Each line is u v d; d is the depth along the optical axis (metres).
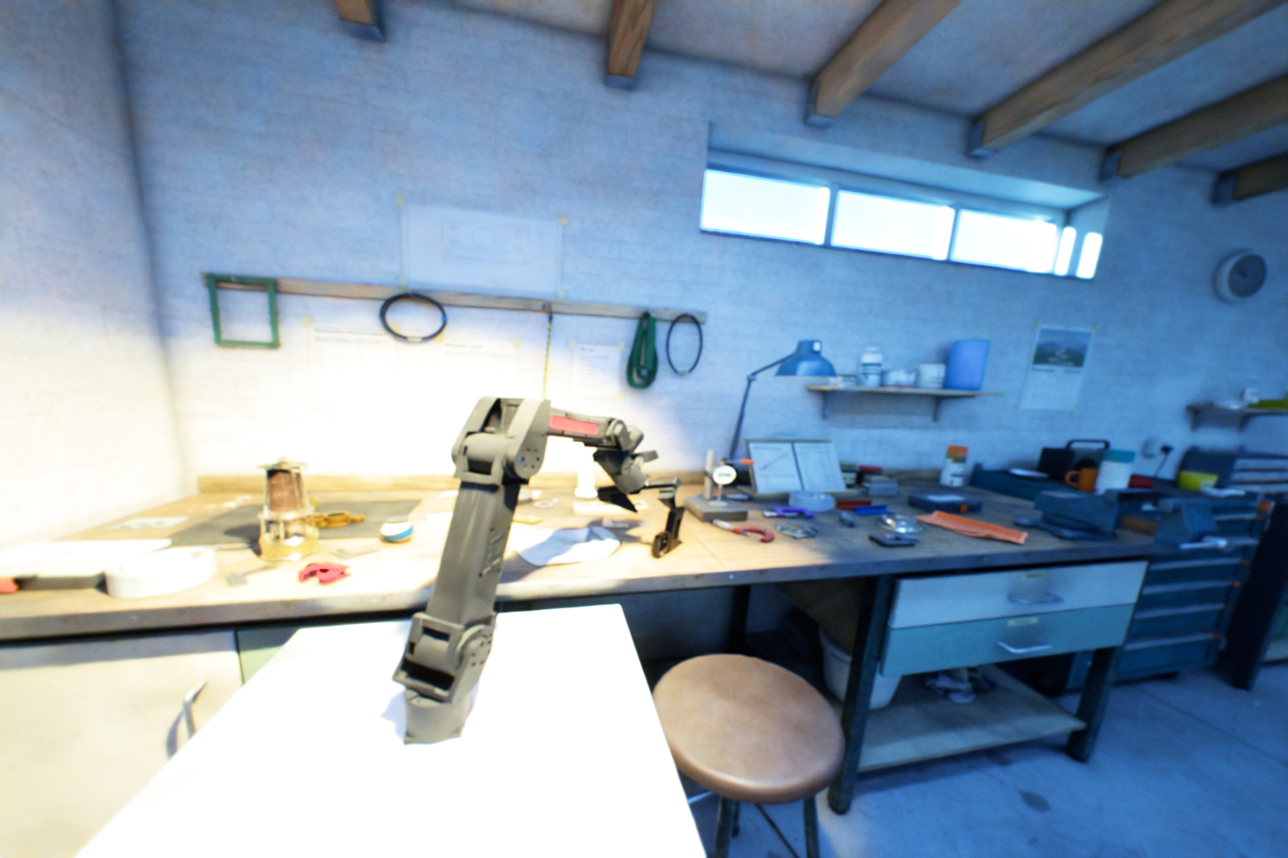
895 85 1.323
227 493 1.169
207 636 0.650
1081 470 1.447
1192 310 1.863
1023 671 1.642
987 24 1.096
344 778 0.386
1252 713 1.460
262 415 1.181
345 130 1.096
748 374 1.471
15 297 0.790
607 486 0.833
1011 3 1.035
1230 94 1.309
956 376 1.532
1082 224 1.736
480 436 0.479
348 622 0.693
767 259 1.404
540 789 0.383
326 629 0.612
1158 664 1.491
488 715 0.466
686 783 1.089
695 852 0.335
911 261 1.520
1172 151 1.436
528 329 1.287
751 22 1.116
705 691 0.771
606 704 0.488
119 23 0.968
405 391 1.248
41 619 0.572
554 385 1.336
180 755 0.404
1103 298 1.742
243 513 0.998
